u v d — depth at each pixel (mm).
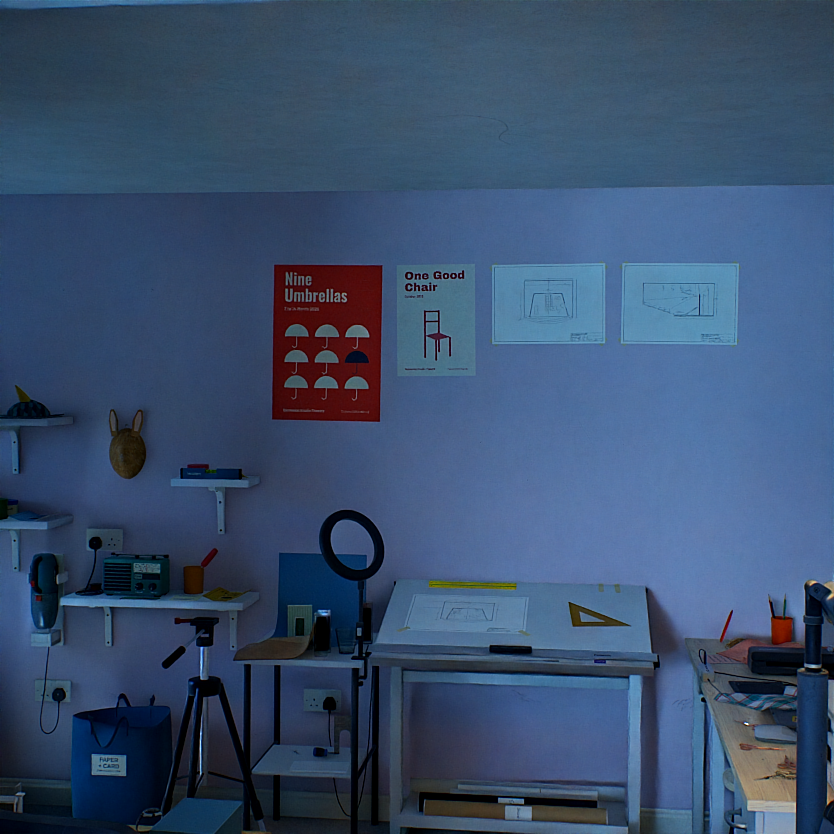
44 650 5191
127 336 5114
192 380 5085
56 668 5187
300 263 5017
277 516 5056
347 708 5040
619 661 4258
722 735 3523
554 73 3055
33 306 5159
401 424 4984
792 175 4549
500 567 4950
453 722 4988
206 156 4235
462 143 3966
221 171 4540
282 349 5029
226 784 5110
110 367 5126
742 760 3292
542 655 4294
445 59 2927
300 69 3032
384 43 2792
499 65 2980
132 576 4949
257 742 5090
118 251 5109
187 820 3388
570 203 4880
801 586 4809
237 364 5060
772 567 4821
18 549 5177
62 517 5080
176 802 5122
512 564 4943
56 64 3007
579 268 4881
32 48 2863
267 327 5041
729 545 4838
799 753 2308
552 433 4911
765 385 4806
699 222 4821
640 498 4875
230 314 5058
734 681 4111
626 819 4899
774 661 4244
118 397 5125
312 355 5015
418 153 4147
